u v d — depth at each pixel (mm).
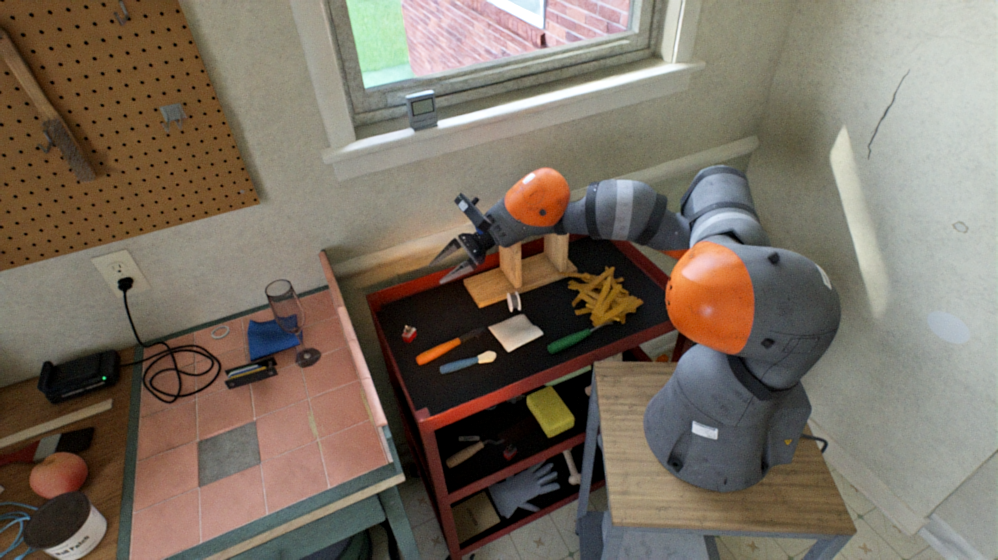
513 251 1346
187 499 967
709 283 762
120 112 965
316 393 1132
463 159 1350
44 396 1169
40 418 1125
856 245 1565
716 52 1489
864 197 1498
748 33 1497
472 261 1185
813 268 758
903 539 1688
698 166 1720
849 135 1481
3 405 1157
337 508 971
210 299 1285
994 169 1205
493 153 1377
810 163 1618
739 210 1004
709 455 934
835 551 951
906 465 1643
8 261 1033
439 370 1246
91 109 944
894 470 1688
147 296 1215
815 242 1688
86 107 939
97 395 1163
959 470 1496
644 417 1076
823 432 1888
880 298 1548
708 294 758
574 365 1207
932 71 1255
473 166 1375
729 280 752
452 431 1499
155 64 944
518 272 1387
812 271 751
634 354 1673
